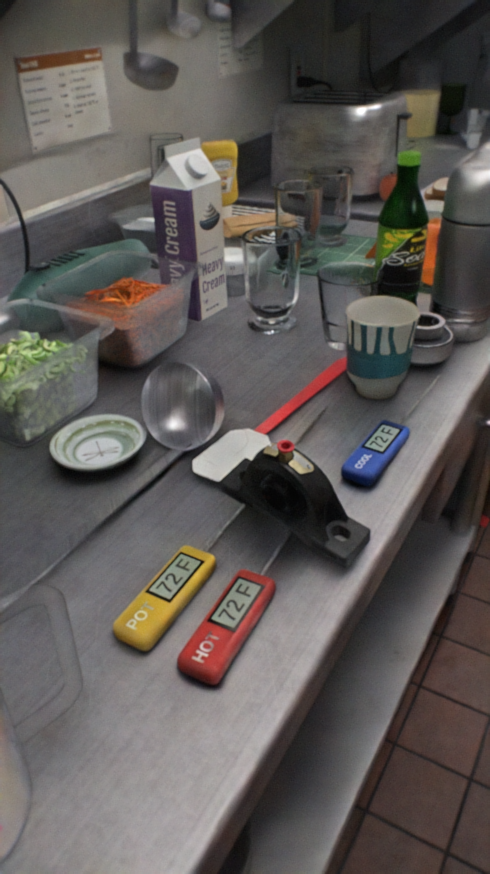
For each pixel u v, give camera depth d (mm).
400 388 774
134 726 430
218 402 651
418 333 792
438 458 667
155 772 403
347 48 1919
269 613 504
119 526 592
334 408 743
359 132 1354
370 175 1403
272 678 456
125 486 640
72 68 1073
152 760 410
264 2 1347
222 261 945
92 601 520
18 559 562
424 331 788
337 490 623
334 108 1355
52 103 1058
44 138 1064
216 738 421
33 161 1061
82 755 414
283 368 824
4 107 987
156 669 466
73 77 1080
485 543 1836
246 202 1500
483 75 2136
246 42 1409
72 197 1152
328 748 1098
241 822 404
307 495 520
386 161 1427
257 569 542
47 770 406
